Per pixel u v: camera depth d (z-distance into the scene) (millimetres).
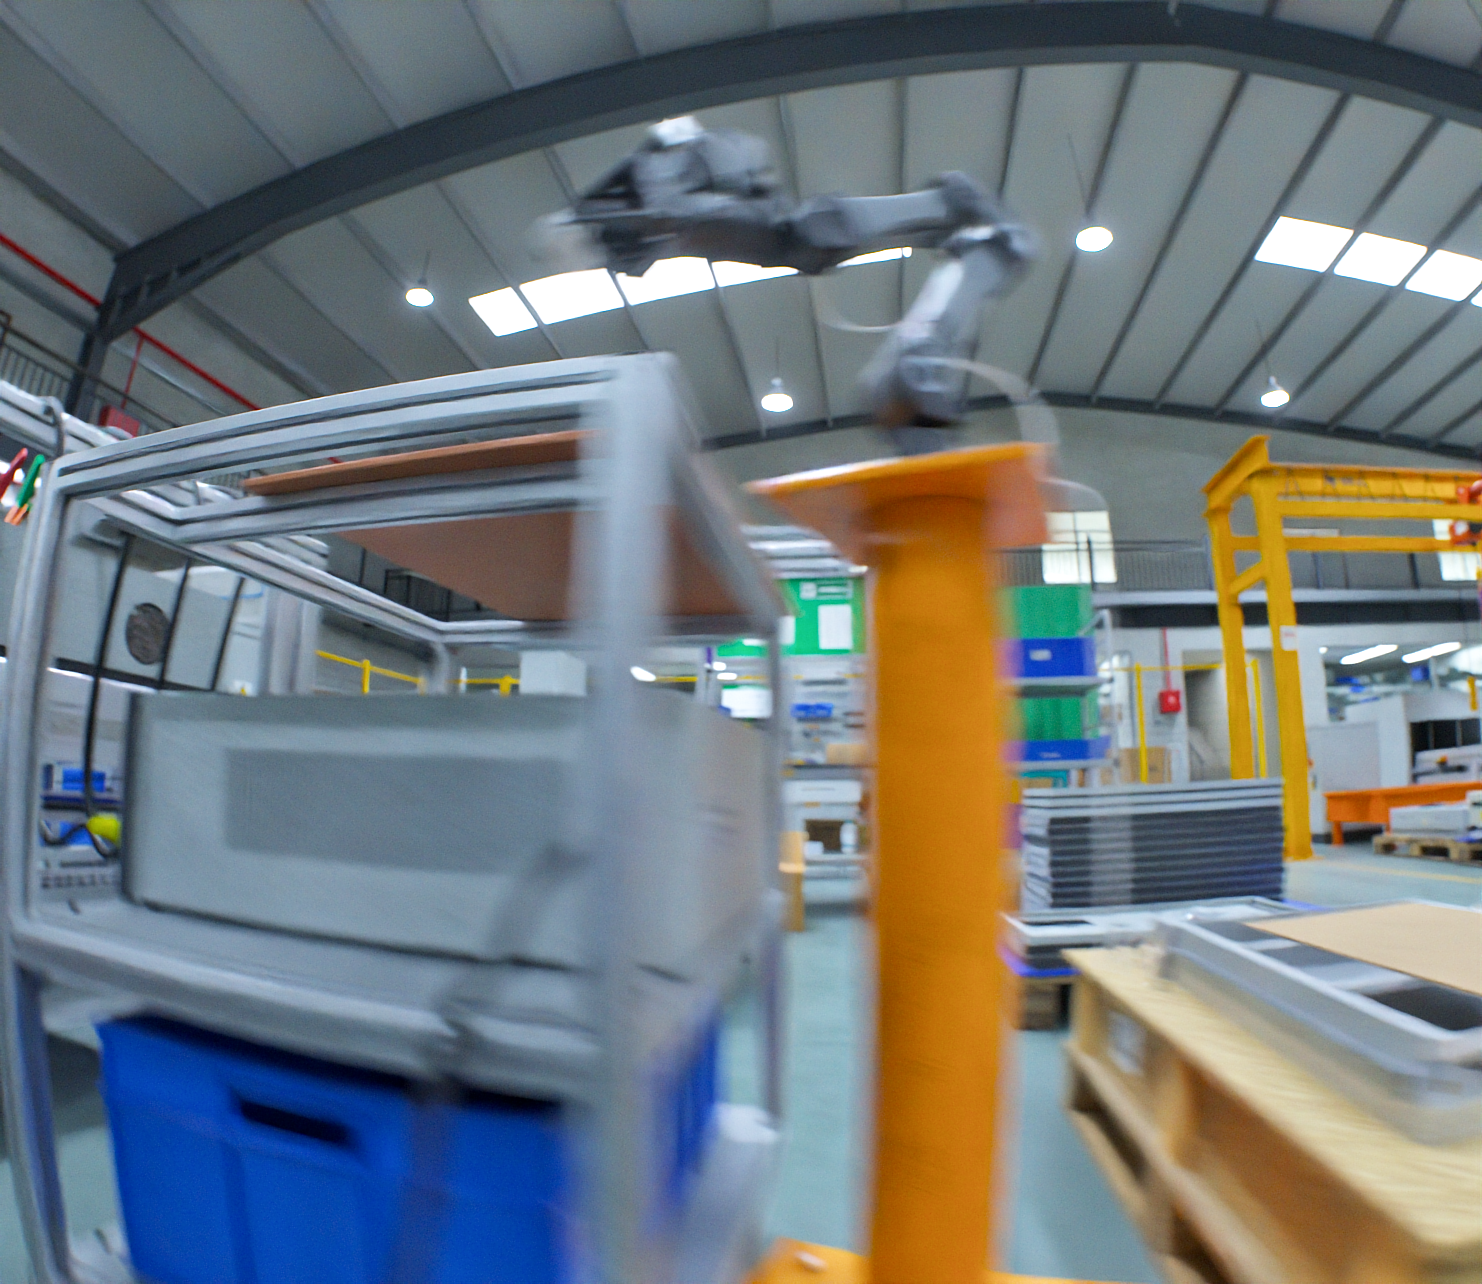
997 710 640
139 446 490
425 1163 332
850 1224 927
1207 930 1066
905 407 709
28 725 477
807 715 4600
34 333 7565
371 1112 436
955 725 623
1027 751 3975
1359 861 4441
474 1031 379
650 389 430
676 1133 729
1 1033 425
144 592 1186
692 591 975
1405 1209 353
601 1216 352
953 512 656
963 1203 553
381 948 542
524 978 487
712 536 697
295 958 477
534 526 733
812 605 4870
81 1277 406
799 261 721
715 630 1095
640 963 381
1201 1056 723
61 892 1444
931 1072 575
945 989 586
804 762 4182
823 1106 1374
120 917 518
